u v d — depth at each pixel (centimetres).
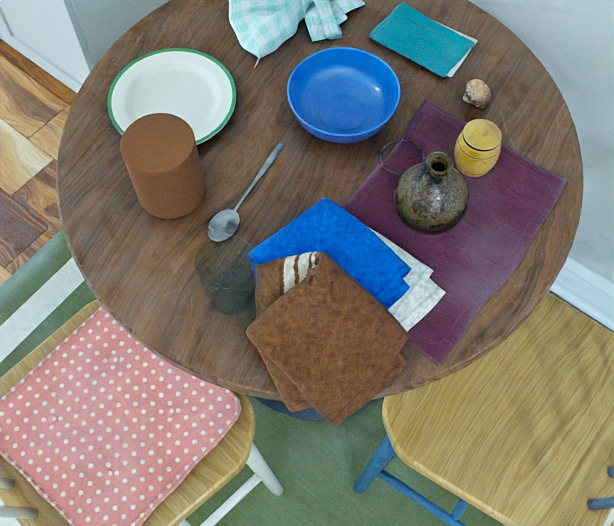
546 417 132.0
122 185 118.7
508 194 117.5
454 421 131.8
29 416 129.5
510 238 113.8
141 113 124.1
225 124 123.8
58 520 124.6
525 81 127.6
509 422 131.7
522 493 126.3
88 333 136.1
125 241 114.2
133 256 113.1
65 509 122.8
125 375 132.4
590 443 130.0
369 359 101.9
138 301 109.9
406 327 107.0
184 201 112.9
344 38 131.9
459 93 126.5
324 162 120.5
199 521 167.9
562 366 136.1
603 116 145.0
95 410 129.2
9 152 212.3
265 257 106.5
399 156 120.5
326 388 102.1
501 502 125.7
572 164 120.2
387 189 117.8
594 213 166.4
